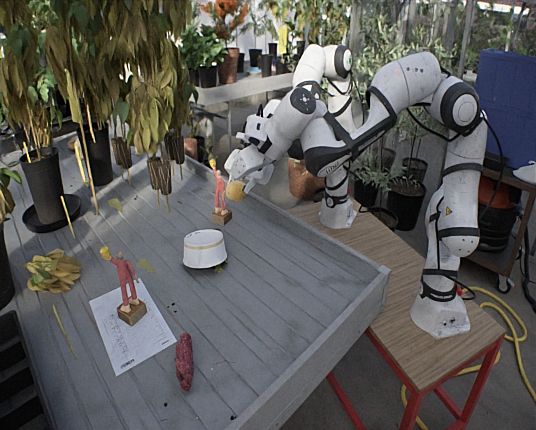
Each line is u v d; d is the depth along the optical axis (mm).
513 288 2201
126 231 1263
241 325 902
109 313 921
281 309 952
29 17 1073
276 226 1305
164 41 1124
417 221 2930
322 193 2836
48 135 1244
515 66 1863
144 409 698
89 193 1516
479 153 894
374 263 1044
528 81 1831
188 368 742
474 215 934
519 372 1652
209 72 3190
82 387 729
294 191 3257
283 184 3497
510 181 1925
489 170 2008
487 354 1178
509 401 1521
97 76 1345
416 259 1468
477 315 1187
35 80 2106
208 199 1477
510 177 1930
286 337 871
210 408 708
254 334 878
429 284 1097
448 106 808
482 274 2333
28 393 696
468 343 1084
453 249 946
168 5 1193
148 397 721
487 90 2023
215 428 672
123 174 1687
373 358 1778
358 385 1646
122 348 826
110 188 1558
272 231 1277
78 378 747
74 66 1095
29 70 1088
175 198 1481
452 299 1093
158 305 955
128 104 1114
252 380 767
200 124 3854
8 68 1041
